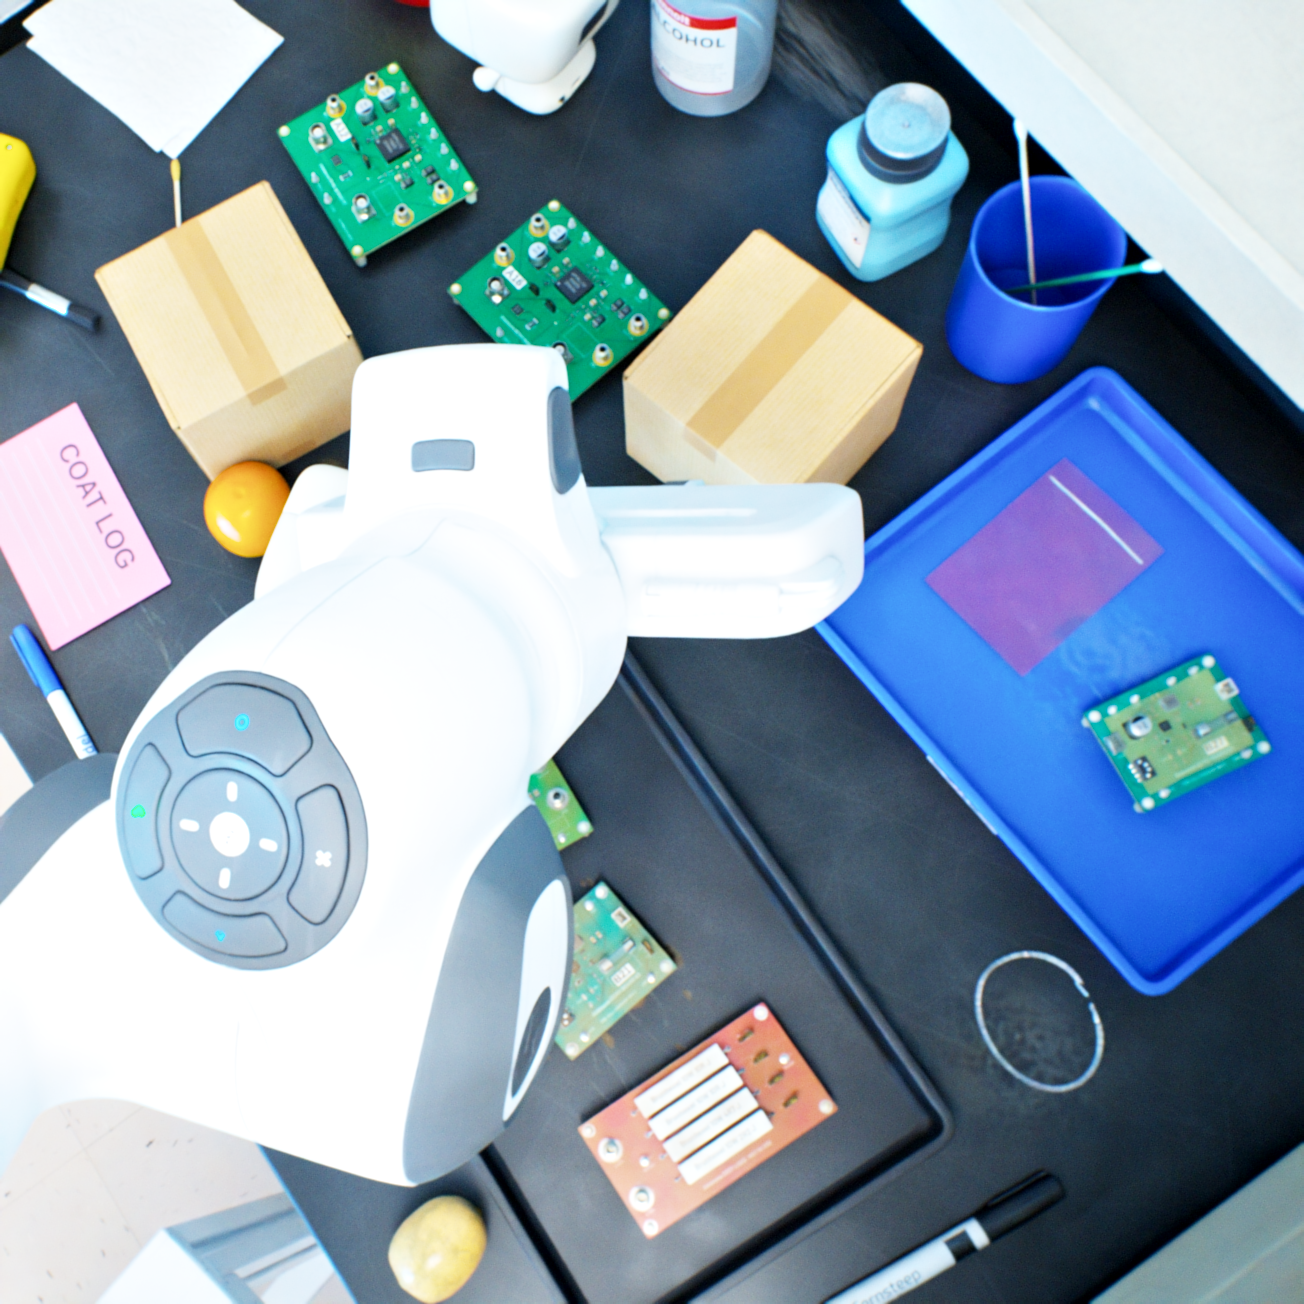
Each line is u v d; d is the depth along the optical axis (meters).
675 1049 0.835
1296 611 0.849
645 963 0.833
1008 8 0.402
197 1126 1.747
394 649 0.408
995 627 0.867
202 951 0.403
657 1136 0.812
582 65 0.965
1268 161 0.392
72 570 0.948
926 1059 0.821
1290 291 0.375
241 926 0.394
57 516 0.958
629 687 0.884
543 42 0.873
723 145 0.963
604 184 0.967
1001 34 0.408
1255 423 0.880
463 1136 0.451
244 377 0.851
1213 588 0.858
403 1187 0.839
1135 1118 0.801
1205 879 0.822
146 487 0.957
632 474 0.919
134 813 0.402
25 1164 1.761
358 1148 0.449
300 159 0.983
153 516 0.952
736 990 0.838
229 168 1.004
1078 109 0.400
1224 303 0.397
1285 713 0.837
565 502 0.499
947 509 0.886
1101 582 0.866
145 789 0.399
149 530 0.950
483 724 0.422
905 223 0.877
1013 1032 0.818
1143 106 0.399
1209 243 0.388
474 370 0.496
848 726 0.868
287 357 0.851
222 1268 0.937
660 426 0.838
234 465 0.907
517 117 0.986
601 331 0.929
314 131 0.974
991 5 0.404
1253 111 0.395
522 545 0.485
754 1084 0.812
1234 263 0.384
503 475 0.493
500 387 0.493
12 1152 0.468
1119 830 0.833
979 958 0.829
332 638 0.403
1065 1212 0.795
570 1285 0.812
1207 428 0.882
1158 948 0.817
